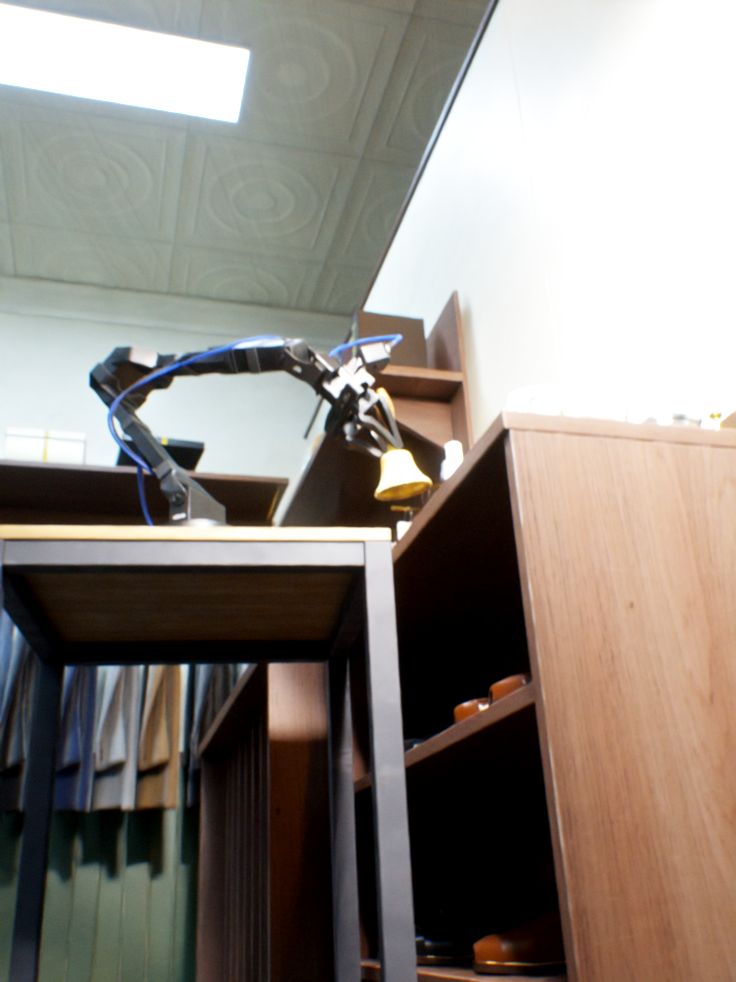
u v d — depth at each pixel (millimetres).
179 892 3182
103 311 4011
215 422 3966
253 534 1105
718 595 947
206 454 3893
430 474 2274
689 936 794
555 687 857
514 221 1958
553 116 1804
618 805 826
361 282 4046
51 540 1071
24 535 1064
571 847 799
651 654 898
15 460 3249
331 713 1468
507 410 973
